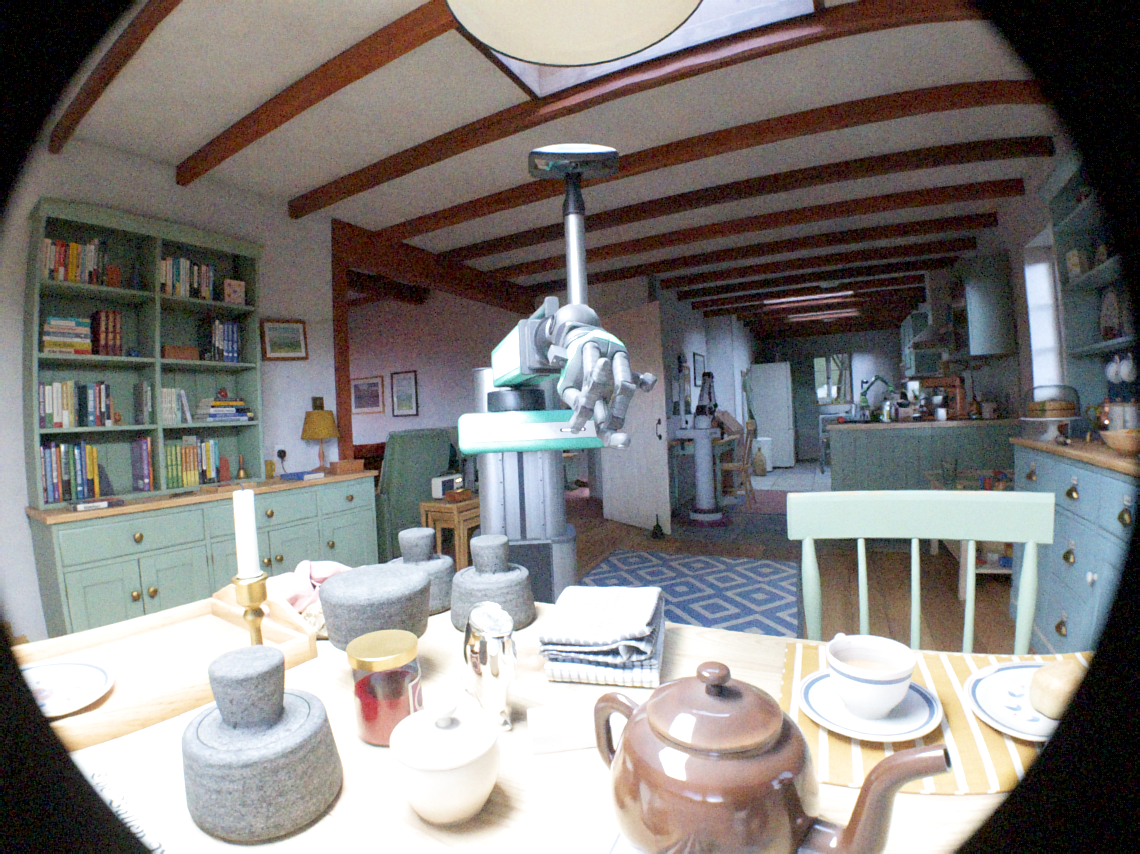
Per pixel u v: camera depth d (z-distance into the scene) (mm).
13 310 1773
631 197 3235
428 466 3767
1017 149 2280
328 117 2147
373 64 1689
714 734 293
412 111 2165
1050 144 2182
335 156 2499
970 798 338
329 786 398
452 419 6174
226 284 2542
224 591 810
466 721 412
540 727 488
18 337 1799
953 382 3611
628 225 3733
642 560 3661
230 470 2659
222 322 2467
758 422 8650
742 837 261
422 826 380
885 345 9031
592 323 696
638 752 311
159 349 2162
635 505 4733
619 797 310
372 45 1653
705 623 2521
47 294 1885
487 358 5898
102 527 1769
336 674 643
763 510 5183
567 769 450
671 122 2356
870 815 250
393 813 394
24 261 1801
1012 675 488
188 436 2383
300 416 3072
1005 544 2623
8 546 1721
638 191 3147
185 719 518
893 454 3661
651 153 2601
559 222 3617
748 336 8623
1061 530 1659
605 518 5190
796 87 2052
